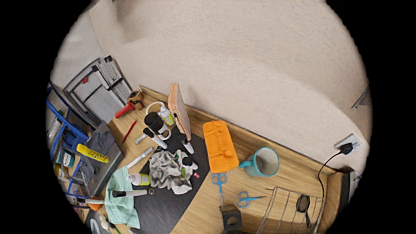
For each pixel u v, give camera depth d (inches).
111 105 32.77
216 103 12.34
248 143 12.82
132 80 22.96
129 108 15.83
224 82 9.22
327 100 4.10
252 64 6.43
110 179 7.73
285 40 3.79
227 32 5.39
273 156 8.50
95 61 18.70
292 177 8.96
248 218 6.67
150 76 15.68
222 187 9.36
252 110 10.00
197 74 10.15
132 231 4.04
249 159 9.26
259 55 5.61
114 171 9.13
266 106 8.58
